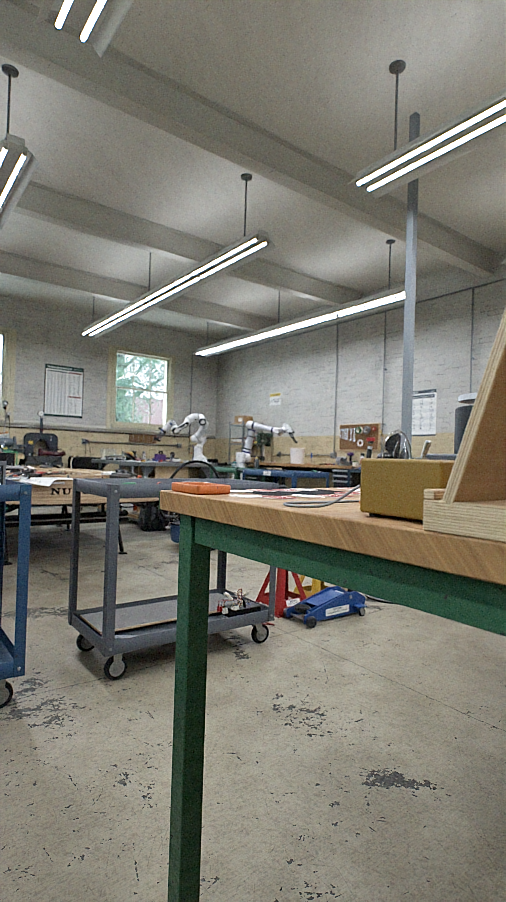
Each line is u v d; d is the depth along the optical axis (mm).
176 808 904
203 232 6110
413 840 1283
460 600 489
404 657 2488
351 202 4884
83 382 9745
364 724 1842
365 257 6708
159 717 1846
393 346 7639
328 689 2115
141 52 3407
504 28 3133
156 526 6392
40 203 5186
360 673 2284
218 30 3213
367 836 1291
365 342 8084
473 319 6620
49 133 4304
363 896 1113
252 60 3446
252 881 1143
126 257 6960
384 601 3438
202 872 1164
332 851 1238
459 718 1907
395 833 1305
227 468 6180
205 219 5774
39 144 4462
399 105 3836
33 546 5100
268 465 9233
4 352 8930
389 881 1155
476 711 1965
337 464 7669
